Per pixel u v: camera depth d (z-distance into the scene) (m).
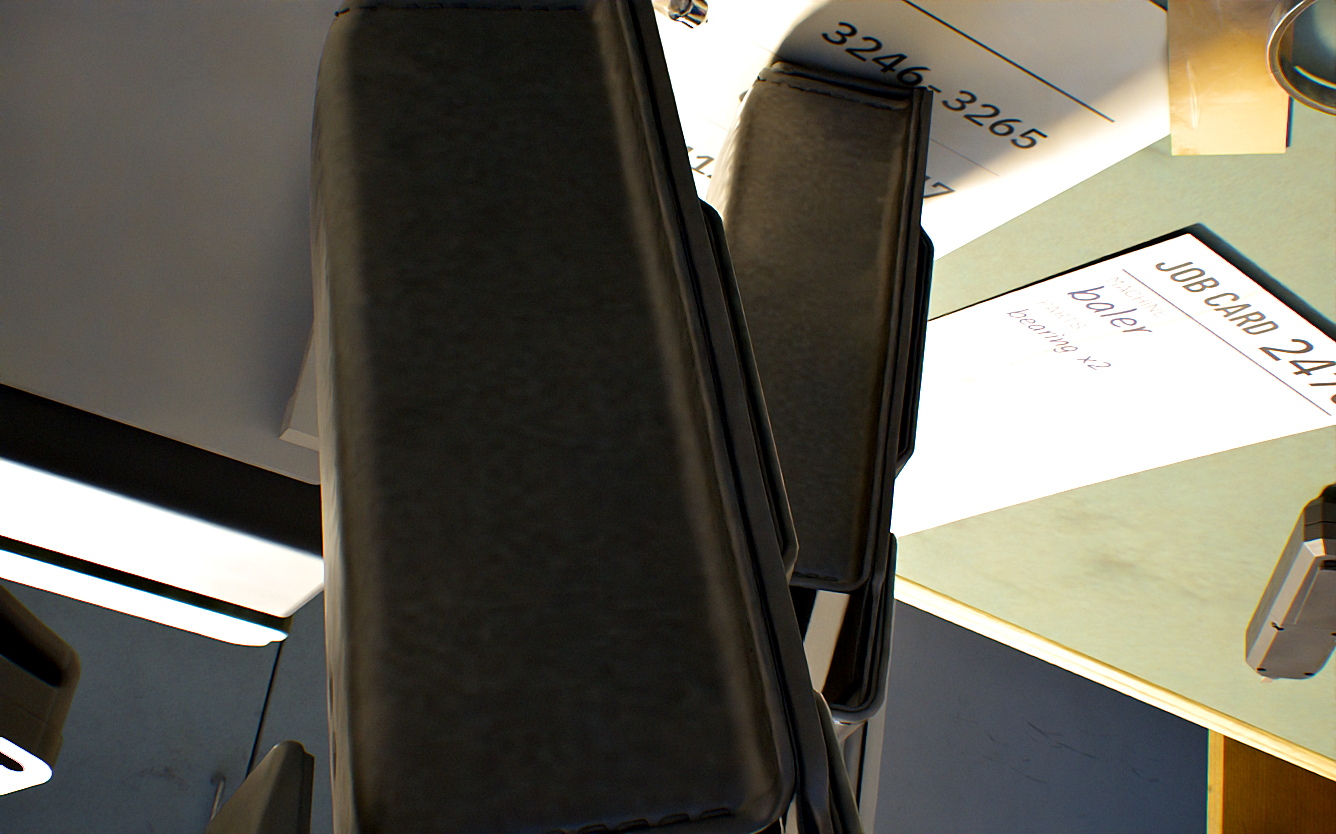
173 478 0.290
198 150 0.308
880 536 0.344
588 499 0.176
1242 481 0.559
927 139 0.385
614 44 0.218
